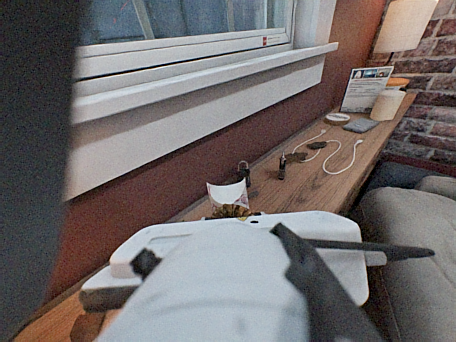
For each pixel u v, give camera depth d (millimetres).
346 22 596
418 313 329
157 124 271
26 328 255
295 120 628
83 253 290
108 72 262
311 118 720
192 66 342
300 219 145
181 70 331
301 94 582
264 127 509
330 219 129
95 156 231
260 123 488
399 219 457
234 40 387
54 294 284
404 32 651
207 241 59
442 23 689
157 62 301
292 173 465
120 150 249
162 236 140
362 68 652
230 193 207
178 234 140
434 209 452
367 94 687
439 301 314
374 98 682
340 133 612
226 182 489
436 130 841
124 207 308
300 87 524
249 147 498
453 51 700
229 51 390
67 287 295
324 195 385
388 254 104
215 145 401
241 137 454
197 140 359
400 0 625
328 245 78
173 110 280
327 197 378
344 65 736
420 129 883
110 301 89
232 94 351
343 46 656
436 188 563
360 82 678
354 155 486
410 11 617
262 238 63
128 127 244
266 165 514
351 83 696
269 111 494
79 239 277
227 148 434
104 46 250
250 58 435
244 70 316
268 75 403
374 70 636
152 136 273
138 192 315
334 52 624
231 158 461
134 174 296
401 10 631
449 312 298
